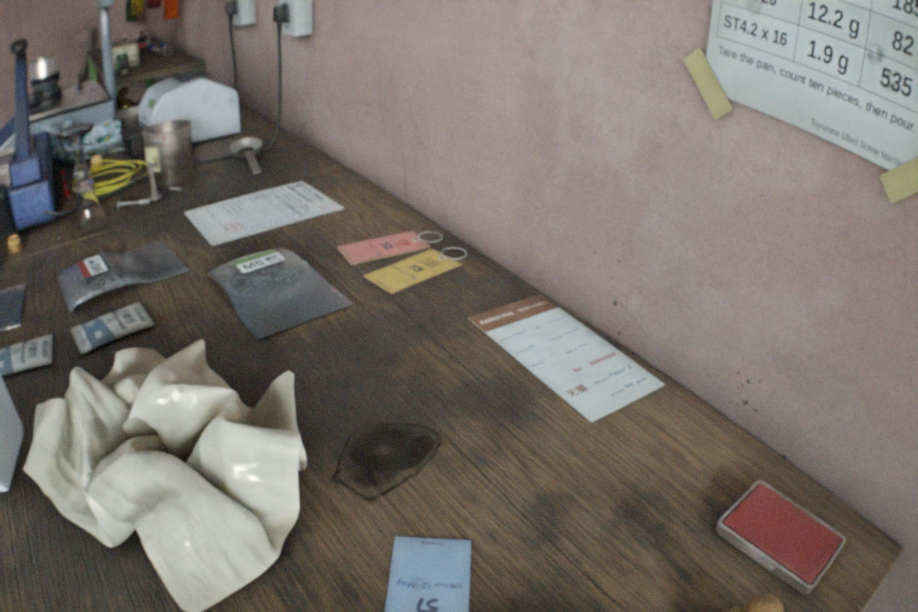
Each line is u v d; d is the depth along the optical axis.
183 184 1.062
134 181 1.066
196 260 0.816
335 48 1.043
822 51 0.381
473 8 0.712
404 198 0.986
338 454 0.526
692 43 0.485
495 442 0.543
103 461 0.427
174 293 0.742
